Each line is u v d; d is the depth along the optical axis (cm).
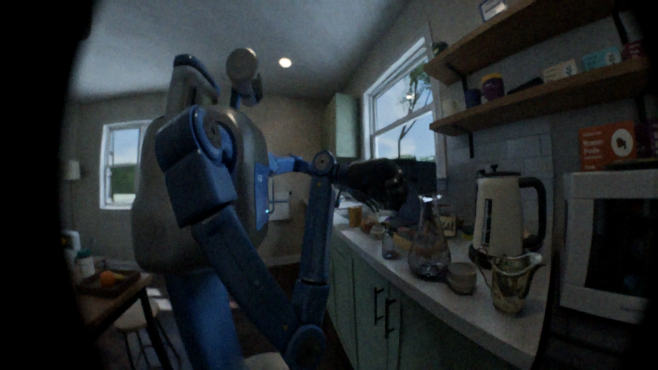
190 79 32.3
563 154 37.0
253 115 218.8
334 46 158.7
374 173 47.0
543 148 43.8
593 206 13.6
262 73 182.5
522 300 17.1
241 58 39.2
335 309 105.2
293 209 248.3
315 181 46.1
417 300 32.0
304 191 258.1
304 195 257.9
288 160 97.8
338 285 96.9
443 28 83.8
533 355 10.7
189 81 32.0
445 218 60.6
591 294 11.5
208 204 20.7
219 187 23.4
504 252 31.3
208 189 20.9
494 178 35.1
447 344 26.7
